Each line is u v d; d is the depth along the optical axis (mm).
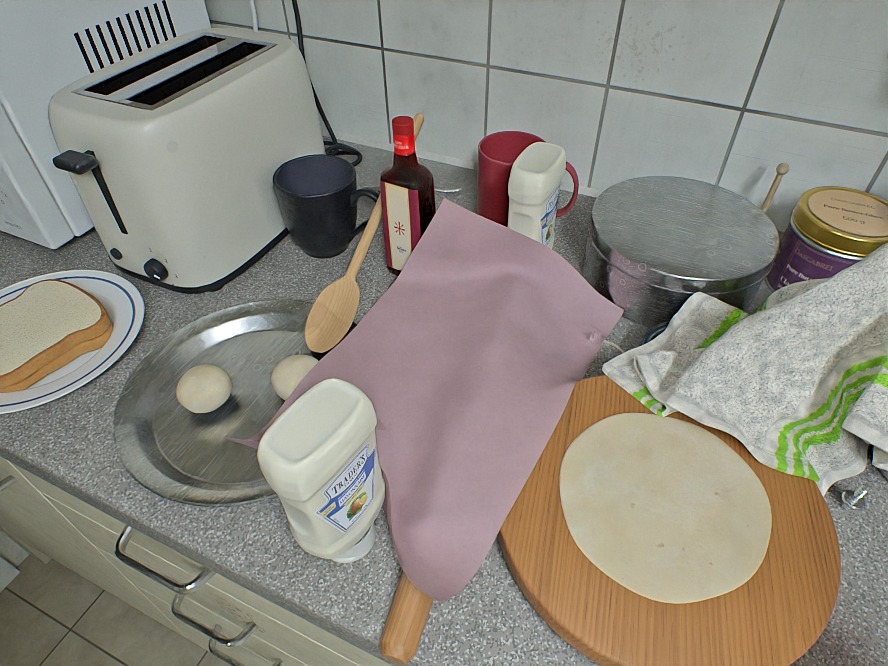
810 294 402
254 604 565
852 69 554
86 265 655
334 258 662
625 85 654
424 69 745
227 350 558
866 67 548
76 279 608
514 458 425
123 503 444
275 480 309
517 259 577
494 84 719
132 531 556
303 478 304
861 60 546
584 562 370
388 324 551
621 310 583
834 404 424
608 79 657
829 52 553
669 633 340
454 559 380
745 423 435
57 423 498
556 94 694
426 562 379
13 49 547
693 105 637
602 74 656
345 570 407
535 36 660
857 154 600
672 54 613
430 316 554
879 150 589
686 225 577
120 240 589
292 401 482
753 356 419
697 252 547
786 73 580
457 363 505
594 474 414
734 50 586
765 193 666
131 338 544
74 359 545
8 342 516
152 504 443
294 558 413
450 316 552
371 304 606
